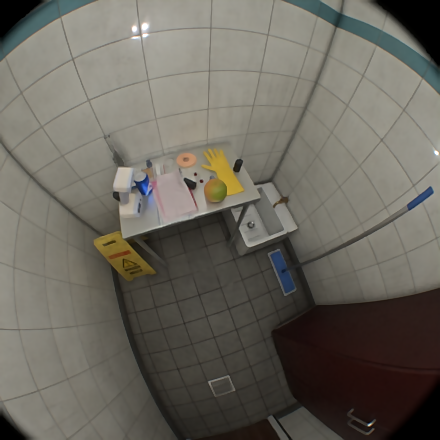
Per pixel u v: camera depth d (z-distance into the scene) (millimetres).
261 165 1254
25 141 386
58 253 704
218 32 345
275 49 429
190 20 280
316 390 556
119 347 933
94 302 905
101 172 792
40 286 489
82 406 312
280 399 961
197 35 346
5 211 354
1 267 289
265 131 926
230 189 782
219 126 810
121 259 1137
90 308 832
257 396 997
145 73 439
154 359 1142
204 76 526
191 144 870
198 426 838
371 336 388
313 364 605
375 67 240
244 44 406
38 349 312
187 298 1383
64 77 290
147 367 1103
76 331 608
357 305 742
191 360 1159
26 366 204
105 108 501
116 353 856
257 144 1021
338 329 636
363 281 723
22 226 458
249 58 473
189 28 312
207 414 913
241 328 1285
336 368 424
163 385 1037
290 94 684
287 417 763
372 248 641
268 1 199
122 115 567
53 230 703
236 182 800
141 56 367
